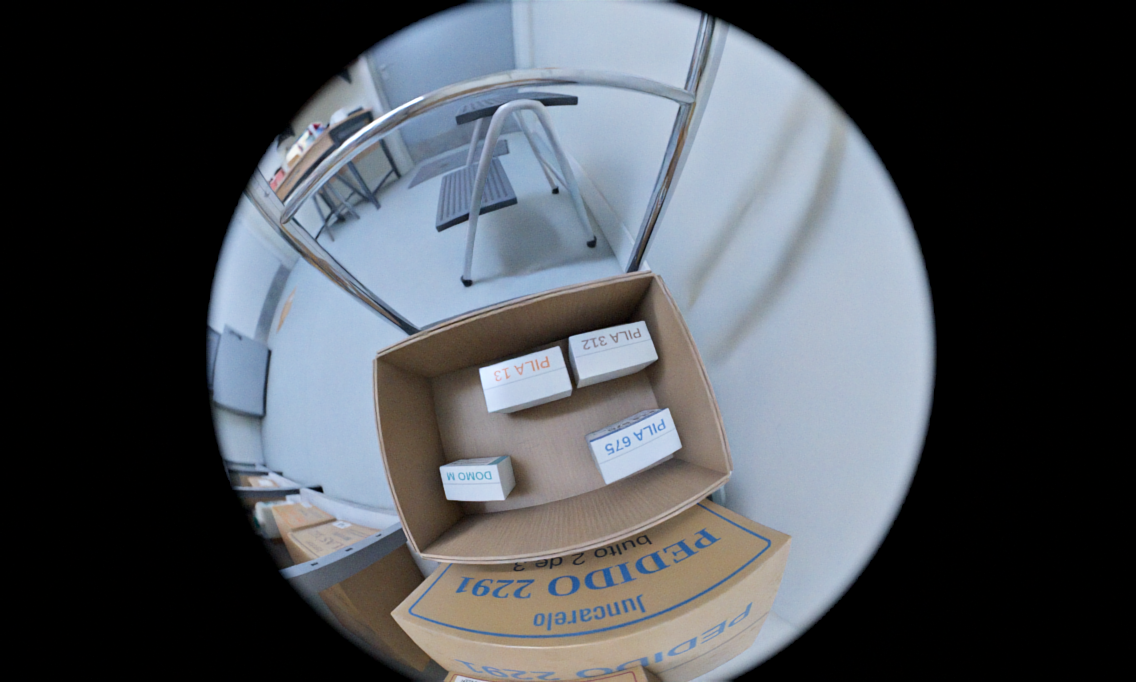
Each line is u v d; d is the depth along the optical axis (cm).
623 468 19.7
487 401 21.5
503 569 14.0
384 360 18.9
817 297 10.8
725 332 27.5
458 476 20.1
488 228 62.6
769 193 11.6
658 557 12.6
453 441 26.9
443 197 38.3
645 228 22.8
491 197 37.0
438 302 53.3
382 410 16.6
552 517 19.8
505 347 28.2
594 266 57.6
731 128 10.1
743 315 22.9
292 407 37.2
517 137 99.6
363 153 50.4
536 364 22.9
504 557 12.4
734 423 27.9
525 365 22.8
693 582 7.6
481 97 63.8
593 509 19.6
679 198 26.7
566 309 23.4
